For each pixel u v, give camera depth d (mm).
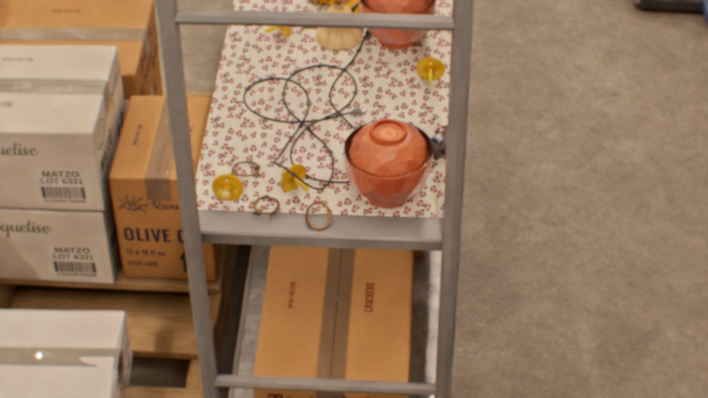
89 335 2765
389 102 2371
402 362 2487
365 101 2373
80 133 2779
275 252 2692
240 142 2298
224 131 2319
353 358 2494
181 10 1860
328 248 2697
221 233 2147
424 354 2782
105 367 2702
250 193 2208
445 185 2030
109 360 2714
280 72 2433
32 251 2996
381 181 2101
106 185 2921
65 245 2978
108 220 2968
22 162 2831
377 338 2528
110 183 2885
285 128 2323
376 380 2458
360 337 2529
